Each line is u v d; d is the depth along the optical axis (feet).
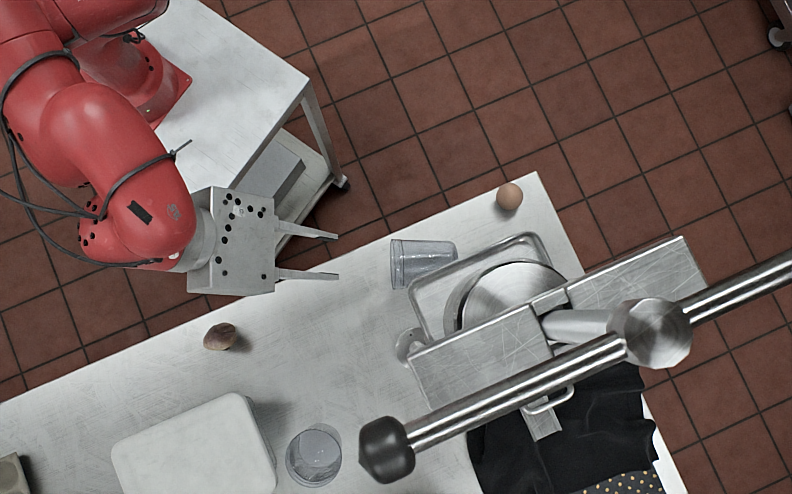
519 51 6.491
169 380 3.273
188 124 3.474
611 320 1.195
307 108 3.858
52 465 3.225
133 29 2.718
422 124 6.404
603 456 3.203
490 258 2.861
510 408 1.133
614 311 1.197
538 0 6.557
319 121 4.173
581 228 6.267
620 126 6.390
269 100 3.488
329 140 4.707
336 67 6.481
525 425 3.108
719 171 6.329
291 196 5.590
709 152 6.353
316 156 5.632
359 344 3.291
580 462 3.196
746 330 6.138
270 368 3.278
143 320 6.180
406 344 3.264
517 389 1.130
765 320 6.148
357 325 3.303
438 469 3.213
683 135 6.376
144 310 6.192
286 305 3.317
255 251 2.314
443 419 1.127
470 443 3.168
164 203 1.838
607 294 1.765
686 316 1.123
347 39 6.516
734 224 6.264
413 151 6.370
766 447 6.003
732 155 6.348
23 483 3.133
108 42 2.847
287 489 3.205
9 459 3.144
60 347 6.153
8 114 1.813
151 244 1.842
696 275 1.770
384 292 3.323
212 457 2.908
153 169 1.832
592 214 6.284
